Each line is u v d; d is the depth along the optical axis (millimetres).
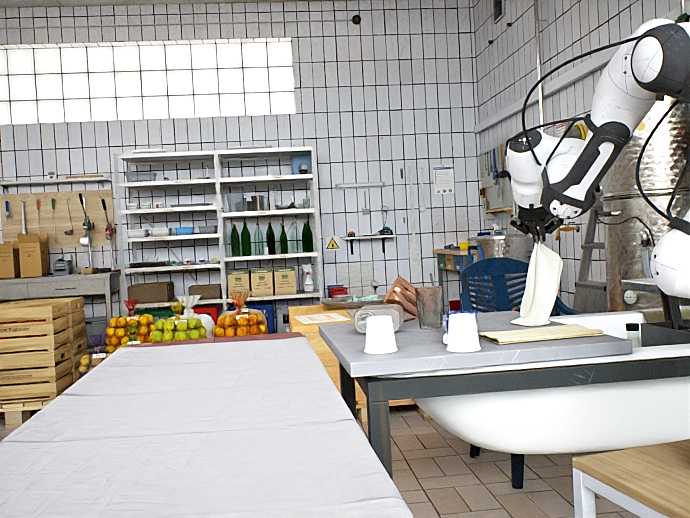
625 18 3918
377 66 6633
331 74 6589
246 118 6516
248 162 6527
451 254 6137
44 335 4197
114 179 6404
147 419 1041
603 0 4158
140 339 4568
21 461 860
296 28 6546
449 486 2724
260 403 1104
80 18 6341
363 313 1645
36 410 4371
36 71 6436
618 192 3066
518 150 1386
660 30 998
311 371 1334
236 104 6630
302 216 6591
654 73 1008
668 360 1361
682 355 1366
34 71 6439
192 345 1791
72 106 6475
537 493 2601
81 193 6087
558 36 4821
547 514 2404
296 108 6562
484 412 1418
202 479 759
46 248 6155
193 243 6491
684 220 1009
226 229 6498
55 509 693
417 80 6676
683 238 997
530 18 5303
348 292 6653
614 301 3139
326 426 939
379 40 6629
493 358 1307
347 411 1010
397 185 6679
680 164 2923
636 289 2670
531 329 1506
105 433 974
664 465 1096
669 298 1837
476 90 6738
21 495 739
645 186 2968
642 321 1946
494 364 1308
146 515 664
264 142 6538
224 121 6496
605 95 1197
